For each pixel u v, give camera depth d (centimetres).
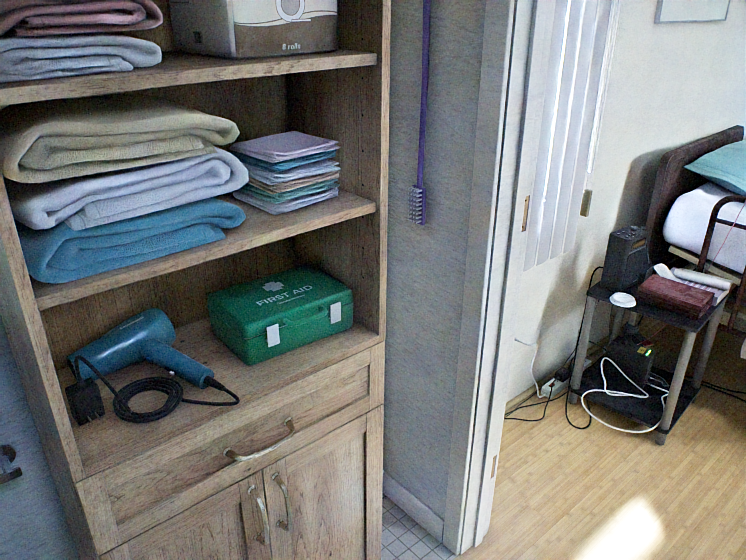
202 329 122.6
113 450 90.2
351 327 123.4
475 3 116.6
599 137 195.8
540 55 117.6
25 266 72.1
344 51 100.5
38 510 119.3
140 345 107.2
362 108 104.7
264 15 87.4
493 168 123.3
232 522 112.4
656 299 207.1
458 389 152.1
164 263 85.6
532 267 215.0
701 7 231.3
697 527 183.3
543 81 122.9
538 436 222.3
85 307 108.7
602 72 187.1
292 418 112.0
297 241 134.9
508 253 135.0
